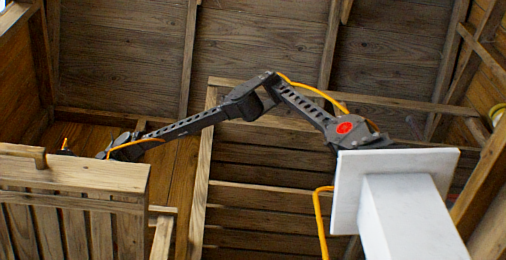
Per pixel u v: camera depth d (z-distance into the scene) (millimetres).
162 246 1079
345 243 1519
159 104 2276
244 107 1169
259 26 2197
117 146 1312
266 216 1445
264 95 2286
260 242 1519
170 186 1987
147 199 900
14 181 820
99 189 830
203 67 2237
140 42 2193
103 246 927
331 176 1780
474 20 2122
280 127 1648
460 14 2153
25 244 925
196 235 1198
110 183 842
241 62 2238
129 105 2271
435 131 2262
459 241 595
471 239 985
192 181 2022
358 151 691
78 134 2175
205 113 1258
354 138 817
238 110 1177
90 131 2205
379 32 2228
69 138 2143
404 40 2244
